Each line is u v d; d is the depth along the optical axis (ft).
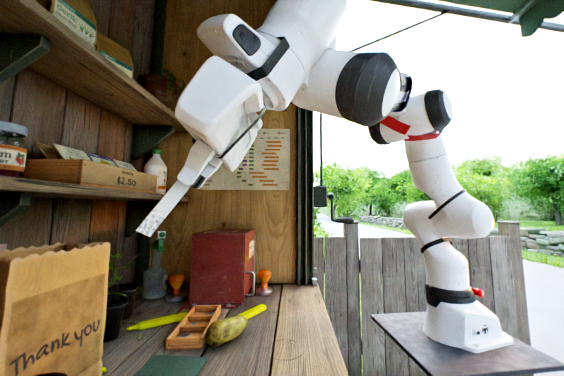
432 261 2.454
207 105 0.709
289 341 1.876
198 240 2.618
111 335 1.875
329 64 1.167
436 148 2.364
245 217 3.419
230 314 2.357
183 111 0.700
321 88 1.194
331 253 5.727
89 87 2.223
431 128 2.143
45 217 2.092
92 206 2.587
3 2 1.306
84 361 1.267
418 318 2.810
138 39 3.336
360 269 5.721
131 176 2.348
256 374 1.505
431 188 2.404
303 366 1.579
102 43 2.279
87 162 1.866
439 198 2.365
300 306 2.548
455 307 2.295
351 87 1.085
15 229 1.866
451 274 2.342
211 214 3.413
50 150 1.954
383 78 1.063
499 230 6.176
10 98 1.829
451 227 2.329
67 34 1.566
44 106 2.079
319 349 1.770
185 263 3.332
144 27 3.469
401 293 5.663
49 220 2.127
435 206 2.501
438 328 2.339
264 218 3.424
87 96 2.402
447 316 2.309
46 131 2.097
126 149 3.106
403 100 1.552
